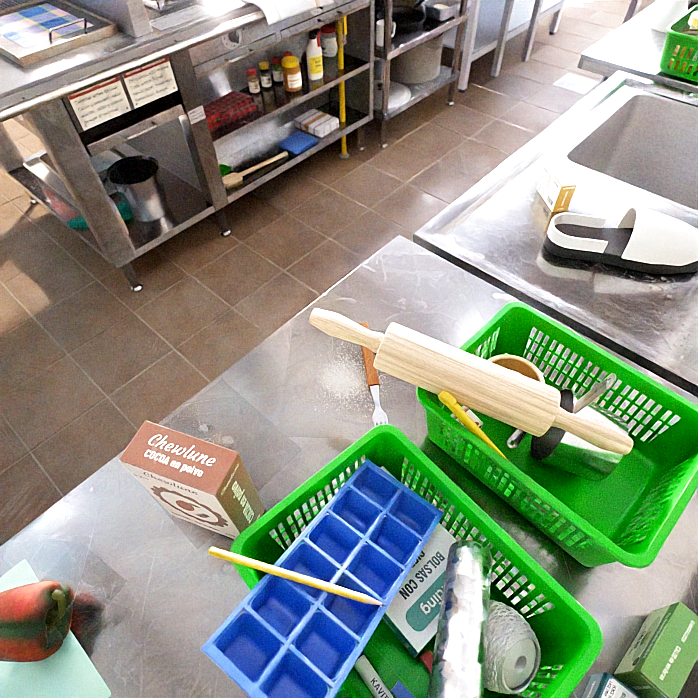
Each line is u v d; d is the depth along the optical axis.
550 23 3.878
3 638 0.478
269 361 0.763
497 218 0.987
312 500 0.625
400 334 0.555
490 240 0.946
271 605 0.446
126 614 0.549
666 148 1.334
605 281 0.872
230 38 1.787
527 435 0.671
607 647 0.520
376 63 3.029
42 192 2.246
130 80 1.619
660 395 0.585
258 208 2.474
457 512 0.522
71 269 2.223
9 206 2.528
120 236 1.895
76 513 0.621
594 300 0.844
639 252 0.855
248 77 2.177
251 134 2.447
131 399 1.785
